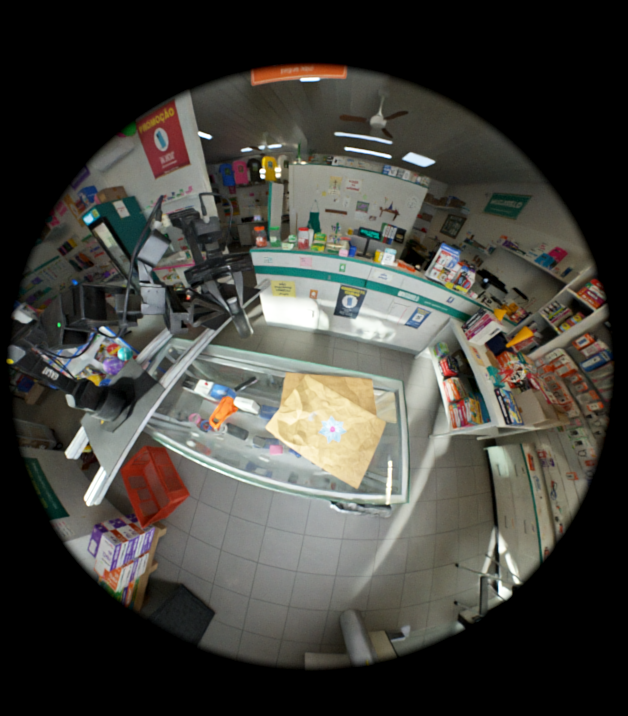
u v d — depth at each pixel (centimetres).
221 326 62.3
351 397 49.1
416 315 140.2
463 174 125.4
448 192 208.9
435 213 277.1
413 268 110.6
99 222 66.9
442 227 260.1
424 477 108.5
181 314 15.4
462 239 203.5
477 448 120.1
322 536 83.4
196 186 94.0
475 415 89.5
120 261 125.3
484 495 89.6
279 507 95.0
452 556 62.4
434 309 128.0
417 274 107.9
